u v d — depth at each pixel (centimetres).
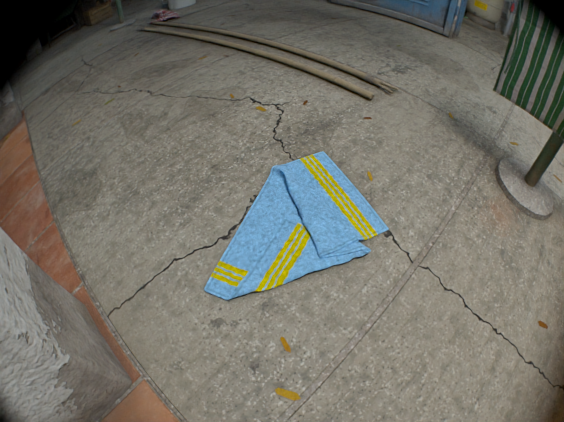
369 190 76.3
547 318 59.3
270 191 74.4
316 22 147.4
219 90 100.2
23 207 73.0
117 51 138.8
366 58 119.1
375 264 65.9
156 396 50.2
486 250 68.7
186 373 53.0
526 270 66.2
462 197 77.5
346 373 54.4
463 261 66.9
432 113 97.7
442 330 58.6
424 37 149.4
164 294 60.8
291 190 72.7
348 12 166.6
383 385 53.2
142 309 58.9
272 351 56.1
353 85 98.6
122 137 87.6
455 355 55.8
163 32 144.3
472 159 86.1
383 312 60.6
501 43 187.3
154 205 72.5
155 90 103.2
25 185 78.4
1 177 82.5
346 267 65.4
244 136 85.8
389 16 170.7
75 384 35.8
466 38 167.7
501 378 52.7
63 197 74.5
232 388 52.2
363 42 131.1
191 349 55.5
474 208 75.4
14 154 90.0
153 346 55.1
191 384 52.0
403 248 68.1
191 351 55.3
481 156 87.4
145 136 87.1
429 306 61.3
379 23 155.8
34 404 28.4
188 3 188.7
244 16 155.9
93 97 106.2
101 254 65.0
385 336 58.0
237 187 75.6
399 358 55.8
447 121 96.0
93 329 52.1
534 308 60.7
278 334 57.8
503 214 75.1
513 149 92.3
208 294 61.3
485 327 58.7
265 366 54.6
